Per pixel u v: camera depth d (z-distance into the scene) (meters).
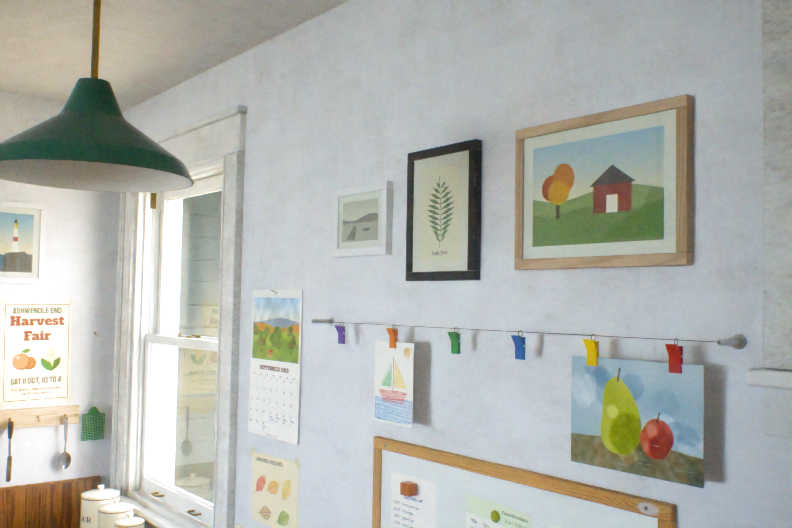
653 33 1.454
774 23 1.261
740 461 1.291
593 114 1.523
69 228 3.437
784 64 1.246
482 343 1.760
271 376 2.455
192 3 2.268
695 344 1.362
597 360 1.452
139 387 3.374
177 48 2.677
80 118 1.217
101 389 3.507
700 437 1.289
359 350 2.115
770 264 1.249
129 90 3.227
